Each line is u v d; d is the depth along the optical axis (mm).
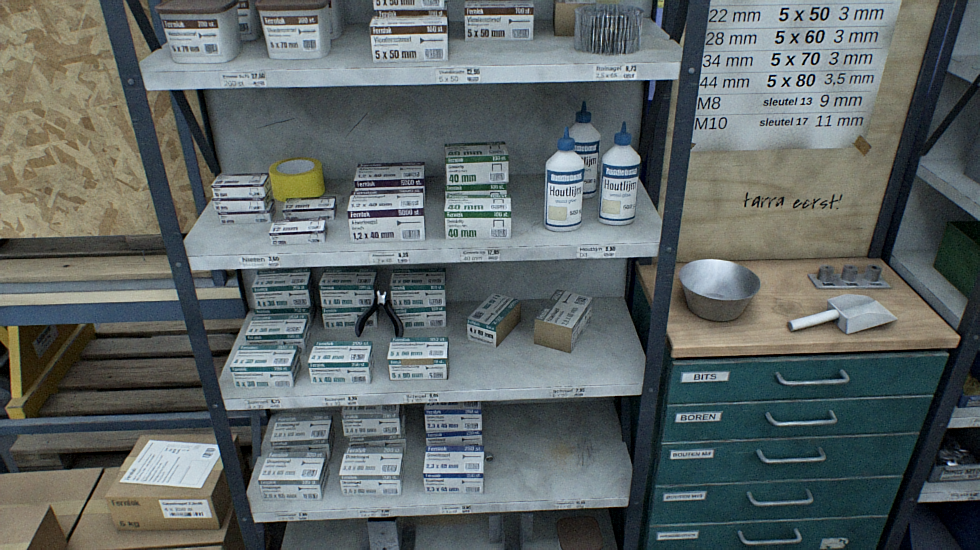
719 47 1550
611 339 1709
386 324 1768
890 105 1633
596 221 1476
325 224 1424
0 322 2010
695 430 1640
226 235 1434
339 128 1614
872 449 1696
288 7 1203
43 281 2003
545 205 1422
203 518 1833
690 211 1742
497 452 1871
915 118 1643
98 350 2840
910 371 1584
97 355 2825
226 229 1456
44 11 1614
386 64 1222
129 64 1180
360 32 1426
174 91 1414
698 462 1690
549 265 1816
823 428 1656
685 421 1622
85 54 1664
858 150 1684
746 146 1666
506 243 1398
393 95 1583
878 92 1617
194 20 1194
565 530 1995
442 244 1396
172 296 1989
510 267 1813
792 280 1738
